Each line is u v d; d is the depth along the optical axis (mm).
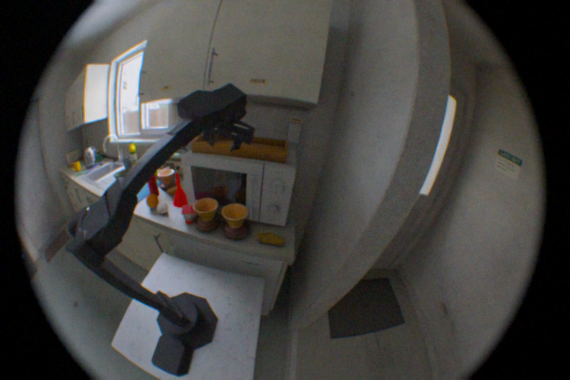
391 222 314
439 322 502
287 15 329
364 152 406
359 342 712
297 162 935
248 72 467
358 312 965
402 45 169
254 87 496
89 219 90
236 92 228
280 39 391
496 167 330
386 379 338
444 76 133
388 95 273
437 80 145
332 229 582
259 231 576
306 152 906
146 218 498
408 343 569
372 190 342
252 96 551
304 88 484
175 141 171
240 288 470
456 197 781
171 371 127
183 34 358
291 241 552
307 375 510
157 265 449
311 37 376
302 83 476
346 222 466
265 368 551
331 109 767
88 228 80
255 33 380
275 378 486
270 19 343
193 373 165
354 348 672
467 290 397
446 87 144
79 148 906
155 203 553
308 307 601
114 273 118
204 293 418
